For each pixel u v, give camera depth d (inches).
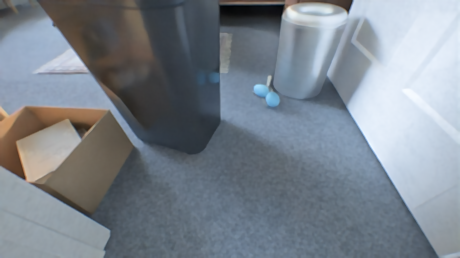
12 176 11.38
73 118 24.67
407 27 21.37
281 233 19.48
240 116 32.58
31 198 12.27
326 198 21.99
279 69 34.50
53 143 21.71
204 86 20.95
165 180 24.12
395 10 22.85
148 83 18.12
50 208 13.50
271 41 56.26
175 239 19.30
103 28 15.07
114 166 24.27
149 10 12.72
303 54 29.51
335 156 26.19
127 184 23.83
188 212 21.20
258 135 29.32
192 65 17.27
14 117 22.74
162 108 20.38
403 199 21.23
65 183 17.80
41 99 37.51
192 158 26.48
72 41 17.54
